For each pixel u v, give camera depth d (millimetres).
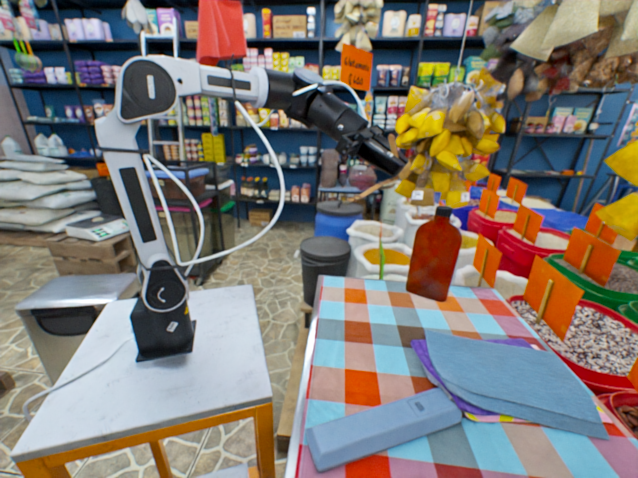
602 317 856
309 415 373
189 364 457
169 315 455
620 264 1209
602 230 1419
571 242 1144
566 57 1713
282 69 3069
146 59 322
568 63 1770
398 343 503
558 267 1166
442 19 2750
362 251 1458
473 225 1871
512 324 559
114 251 2378
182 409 384
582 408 372
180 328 476
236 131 3763
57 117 3975
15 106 3564
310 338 512
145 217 394
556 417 366
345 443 319
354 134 437
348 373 439
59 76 3389
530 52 597
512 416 365
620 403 601
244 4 3184
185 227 2294
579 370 657
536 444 345
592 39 1371
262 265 2830
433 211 2079
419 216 1908
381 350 486
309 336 517
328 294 646
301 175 3892
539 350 462
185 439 1248
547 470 318
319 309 592
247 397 404
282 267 2799
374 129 473
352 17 1725
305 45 3194
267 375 440
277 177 3942
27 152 4007
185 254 2402
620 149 3327
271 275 2643
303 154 3411
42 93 3867
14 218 3039
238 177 4009
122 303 608
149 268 400
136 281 1370
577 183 3524
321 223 2098
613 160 3380
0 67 3634
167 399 398
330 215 2044
